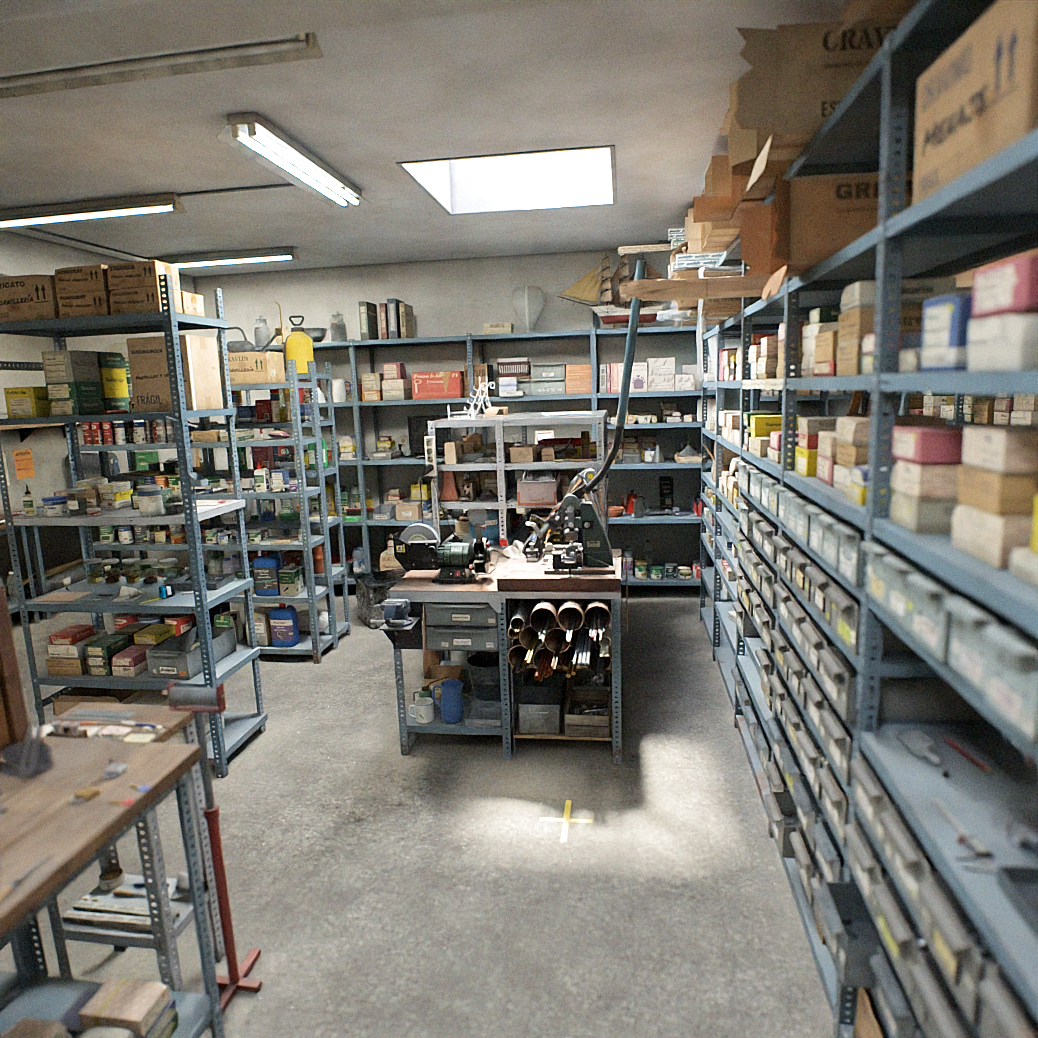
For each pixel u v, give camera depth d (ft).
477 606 11.139
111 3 5.359
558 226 16.929
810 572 6.899
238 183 12.526
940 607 4.124
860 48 6.519
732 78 8.865
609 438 20.981
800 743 7.177
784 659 7.942
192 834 6.095
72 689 12.325
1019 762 5.163
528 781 10.903
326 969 7.389
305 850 9.389
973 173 3.765
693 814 9.901
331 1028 6.674
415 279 20.923
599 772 11.088
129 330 11.860
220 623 16.290
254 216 14.878
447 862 9.067
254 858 9.246
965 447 4.313
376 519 20.737
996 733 5.607
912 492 4.887
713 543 15.855
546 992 7.020
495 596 11.095
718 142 11.272
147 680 11.209
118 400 11.415
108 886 7.338
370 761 11.654
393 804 10.403
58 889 4.617
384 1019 6.761
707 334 15.871
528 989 7.064
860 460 6.376
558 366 19.330
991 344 3.865
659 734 12.229
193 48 7.025
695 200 10.381
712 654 15.451
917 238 5.696
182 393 10.285
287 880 8.803
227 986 7.084
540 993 7.011
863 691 5.682
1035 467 3.819
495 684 12.460
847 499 6.347
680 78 8.831
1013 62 3.556
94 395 10.887
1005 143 3.659
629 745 11.892
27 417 10.764
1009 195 4.363
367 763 11.593
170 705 6.619
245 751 12.100
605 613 11.349
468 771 11.252
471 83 8.794
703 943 7.572
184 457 10.369
